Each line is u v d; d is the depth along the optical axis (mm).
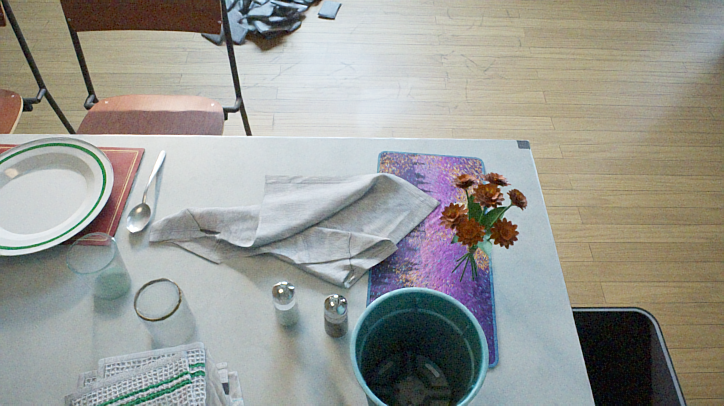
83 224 906
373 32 2515
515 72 2373
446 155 1058
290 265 901
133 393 746
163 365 777
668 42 2549
